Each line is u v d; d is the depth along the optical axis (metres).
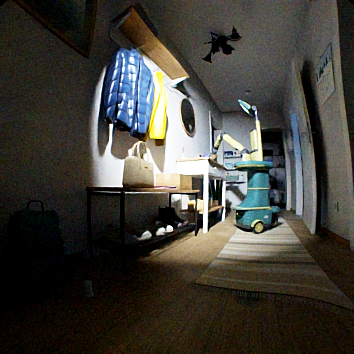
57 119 0.773
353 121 0.914
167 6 1.447
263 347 0.347
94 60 0.944
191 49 2.123
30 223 0.537
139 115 1.219
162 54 1.440
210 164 1.935
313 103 1.507
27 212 0.546
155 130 1.428
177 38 1.900
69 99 0.825
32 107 0.646
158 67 1.646
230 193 4.211
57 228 0.653
